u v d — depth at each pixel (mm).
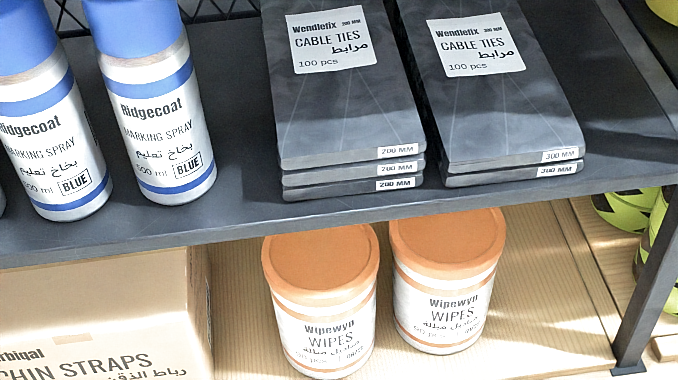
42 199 618
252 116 720
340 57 692
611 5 817
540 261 978
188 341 769
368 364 890
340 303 762
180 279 771
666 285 775
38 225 640
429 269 771
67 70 564
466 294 804
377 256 782
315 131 624
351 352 845
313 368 860
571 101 715
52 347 746
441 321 838
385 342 908
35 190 612
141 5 510
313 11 740
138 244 630
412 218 814
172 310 749
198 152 619
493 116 654
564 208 1038
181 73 563
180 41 552
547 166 640
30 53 526
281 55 694
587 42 773
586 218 1022
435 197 642
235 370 892
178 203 643
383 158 626
